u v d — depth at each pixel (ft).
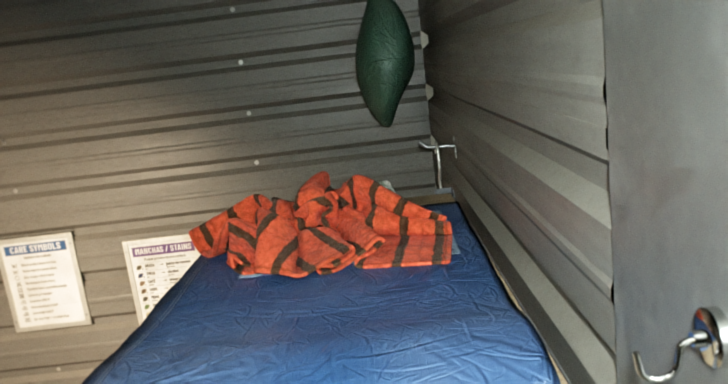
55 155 6.642
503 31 2.691
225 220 3.566
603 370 1.903
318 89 6.482
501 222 3.488
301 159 6.702
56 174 6.685
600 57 1.545
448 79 4.539
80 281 6.903
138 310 6.971
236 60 6.488
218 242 3.333
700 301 1.182
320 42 6.387
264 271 2.941
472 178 3.937
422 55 6.411
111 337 7.073
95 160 6.650
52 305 6.974
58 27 6.425
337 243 3.057
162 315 2.697
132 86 6.486
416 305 2.466
